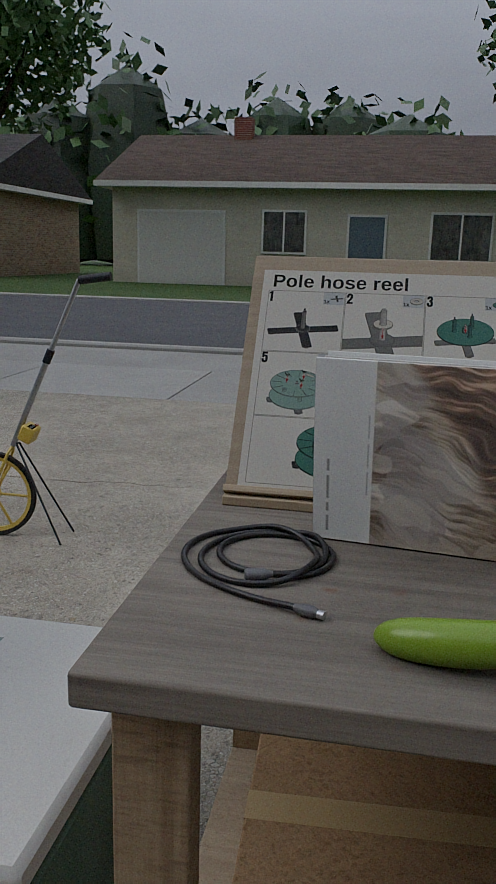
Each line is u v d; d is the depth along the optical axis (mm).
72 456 3922
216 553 766
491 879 811
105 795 1100
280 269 1021
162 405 5269
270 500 910
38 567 2555
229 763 1138
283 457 934
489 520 755
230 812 1039
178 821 610
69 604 2296
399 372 735
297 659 576
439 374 724
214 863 952
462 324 958
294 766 981
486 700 530
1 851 859
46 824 909
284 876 808
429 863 830
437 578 729
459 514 762
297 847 847
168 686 539
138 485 3471
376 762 993
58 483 3468
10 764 1004
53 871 928
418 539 786
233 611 650
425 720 508
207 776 1561
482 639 545
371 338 969
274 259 1028
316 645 598
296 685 542
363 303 987
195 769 619
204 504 923
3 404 5158
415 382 733
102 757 1076
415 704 523
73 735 1067
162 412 5042
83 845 1025
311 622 635
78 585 2427
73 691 554
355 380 750
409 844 856
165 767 601
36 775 984
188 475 3646
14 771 991
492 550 766
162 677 547
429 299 975
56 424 4619
